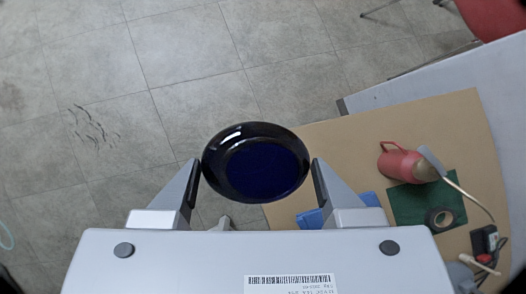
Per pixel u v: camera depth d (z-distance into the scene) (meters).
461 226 0.504
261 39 1.277
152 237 0.080
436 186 0.498
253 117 1.278
